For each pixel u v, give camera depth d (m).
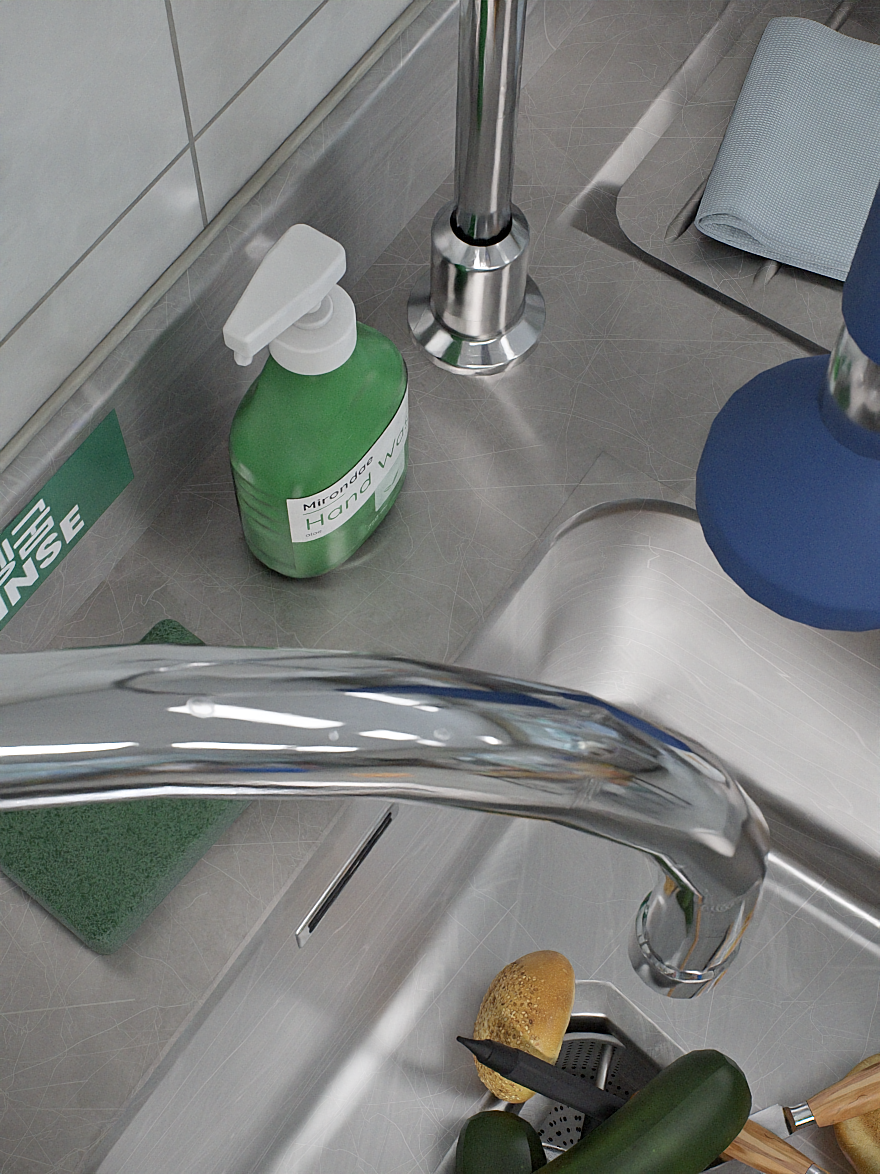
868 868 0.915
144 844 0.660
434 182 0.822
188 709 0.263
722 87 0.869
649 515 0.763
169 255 0.668
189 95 0.619
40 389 0.637
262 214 0.690
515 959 0.922
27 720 0.258
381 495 0.722
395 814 0.751
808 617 0.420
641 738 0.314
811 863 0.937
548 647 0.846
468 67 0.640
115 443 0.677
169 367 0.684
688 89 0.865
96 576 0.727
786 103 0.843
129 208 0.624
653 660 0.877
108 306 0.648
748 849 0.357
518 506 0.753
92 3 0.540
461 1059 0.899
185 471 0.750
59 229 0.592
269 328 0.586
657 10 0.881
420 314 0.785
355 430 0.666
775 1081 0.897
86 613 0.728
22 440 0.637
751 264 0.822
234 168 0.676
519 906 0.934
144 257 0.652
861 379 0.371
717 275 0.819
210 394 0.730
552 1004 0.841
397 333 0.792
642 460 0.764
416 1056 0.898
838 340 0.379
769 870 0.943
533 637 0.812
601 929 0.930
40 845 0.659
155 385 0.682
